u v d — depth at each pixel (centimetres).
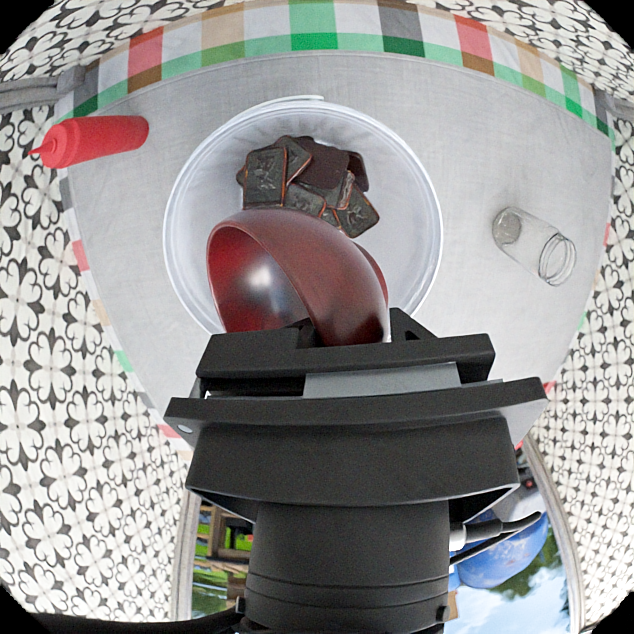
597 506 32.7
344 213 31.2
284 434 6.8
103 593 19.3
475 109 28.3
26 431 21.2
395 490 5.2
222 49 23.0
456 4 15.5
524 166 32.5
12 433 18.1
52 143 13.2
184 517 59.0
